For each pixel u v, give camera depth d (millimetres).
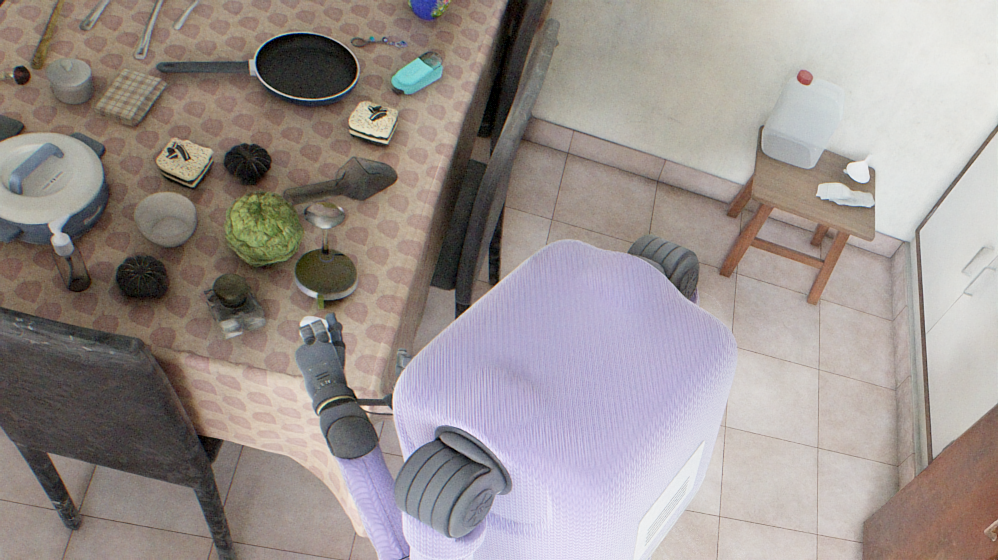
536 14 1807
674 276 1311
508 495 1126
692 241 2819
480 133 2090
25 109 1236
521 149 2629
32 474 1632
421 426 1084
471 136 1903
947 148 2791
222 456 1867
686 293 1362
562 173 2671
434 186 1594
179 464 1419
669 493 1336
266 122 1465
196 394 1330
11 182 1101
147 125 1343
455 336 1101
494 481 1071
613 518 1133
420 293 1674
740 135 2708
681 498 1447
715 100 2579
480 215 1691
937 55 2467
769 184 2532
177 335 1254
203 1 1484
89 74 1272
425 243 1571
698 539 2407
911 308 3049
